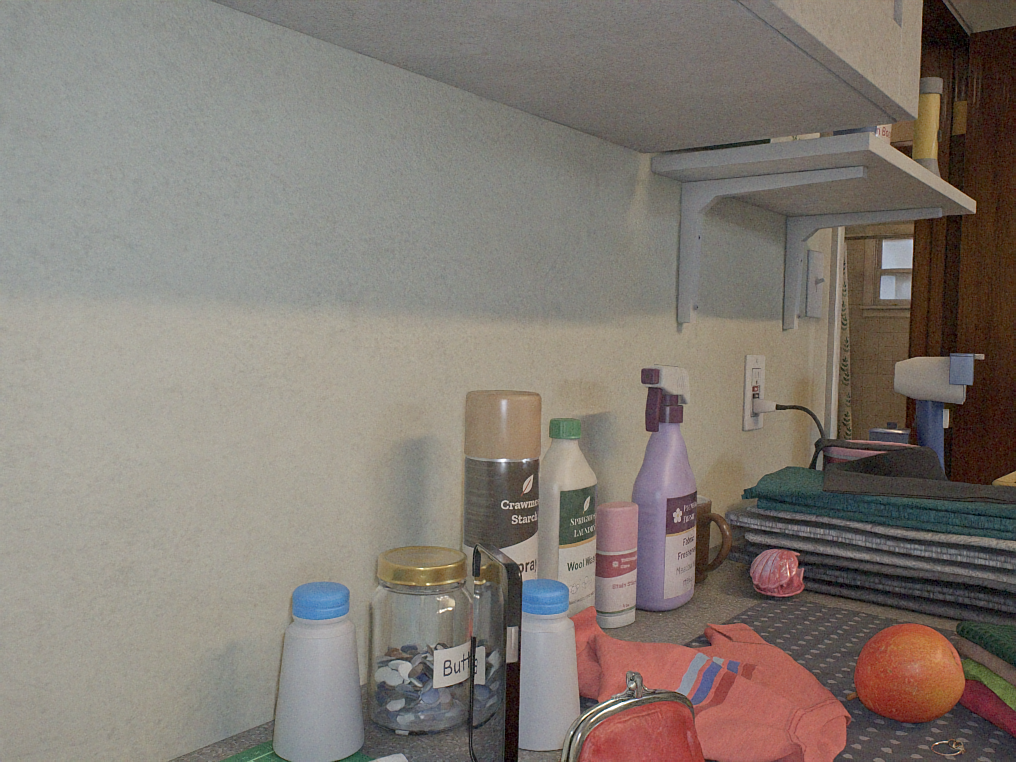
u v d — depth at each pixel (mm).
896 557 985
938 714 657
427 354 803
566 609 641
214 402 632
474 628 603
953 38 2459
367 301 743
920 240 2537
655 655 698
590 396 1019
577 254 985
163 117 592
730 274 1301
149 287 590
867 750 635
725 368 1302
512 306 897
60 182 541
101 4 556
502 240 880
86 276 556
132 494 587
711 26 640
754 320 1377
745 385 1353
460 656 651
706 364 1252
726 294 1293
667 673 688
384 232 754
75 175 548
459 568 657
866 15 752
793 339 1510
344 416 728
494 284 873
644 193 1094
